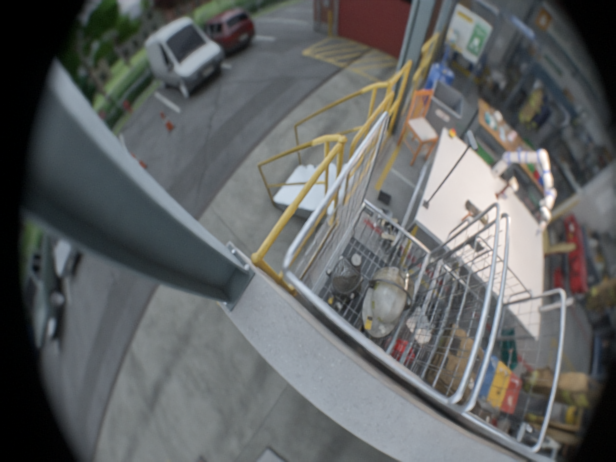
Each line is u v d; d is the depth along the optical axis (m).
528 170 1.505
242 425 2.229
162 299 2.861
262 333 0.667
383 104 1.314
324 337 0.670
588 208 1.103
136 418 1.880
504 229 1.277
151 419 1.969
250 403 2.376
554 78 1.797
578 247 1.255
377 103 4.679
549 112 1.670
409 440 0.511
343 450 2.135
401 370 0.427
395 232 2.061
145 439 1.752
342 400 0.585
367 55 5.916
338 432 2.250
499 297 0.445
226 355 2.621
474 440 0.463
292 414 2.350
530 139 2.688
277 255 3.211
